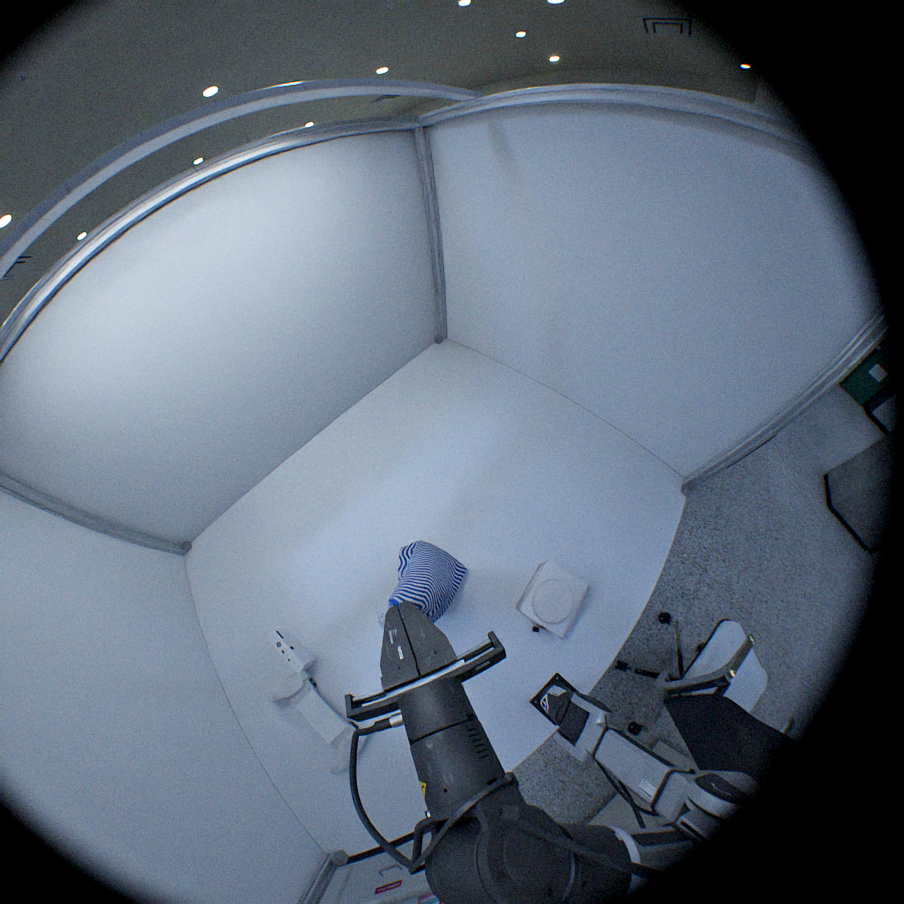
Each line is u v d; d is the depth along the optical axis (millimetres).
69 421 307
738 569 498
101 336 295
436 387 840
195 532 714
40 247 1214
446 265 717
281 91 139
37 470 273
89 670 181
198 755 207
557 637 347
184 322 400
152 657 327
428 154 437
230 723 333
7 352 162
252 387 595
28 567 190
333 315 628
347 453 775
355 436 806
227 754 251
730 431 244
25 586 164
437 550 491
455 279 733
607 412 561
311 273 518
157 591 489
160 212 254
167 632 418
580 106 150
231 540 689
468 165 405
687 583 664
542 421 652
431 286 789
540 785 381
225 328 467
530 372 741
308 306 567
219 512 746
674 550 801
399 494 649
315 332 625
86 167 80
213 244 351
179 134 126
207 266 369
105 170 98
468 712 105
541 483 554
